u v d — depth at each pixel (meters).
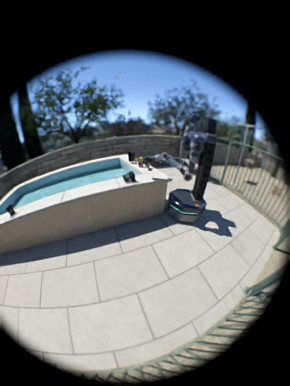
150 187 1.170
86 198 1.004
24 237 1.045
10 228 0.904
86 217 1.167
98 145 2.505
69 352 0.382
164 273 0.881
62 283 0.844
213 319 0.485
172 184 2.170
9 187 2.079
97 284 0.852
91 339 0.491
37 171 2.348
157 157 0.973
